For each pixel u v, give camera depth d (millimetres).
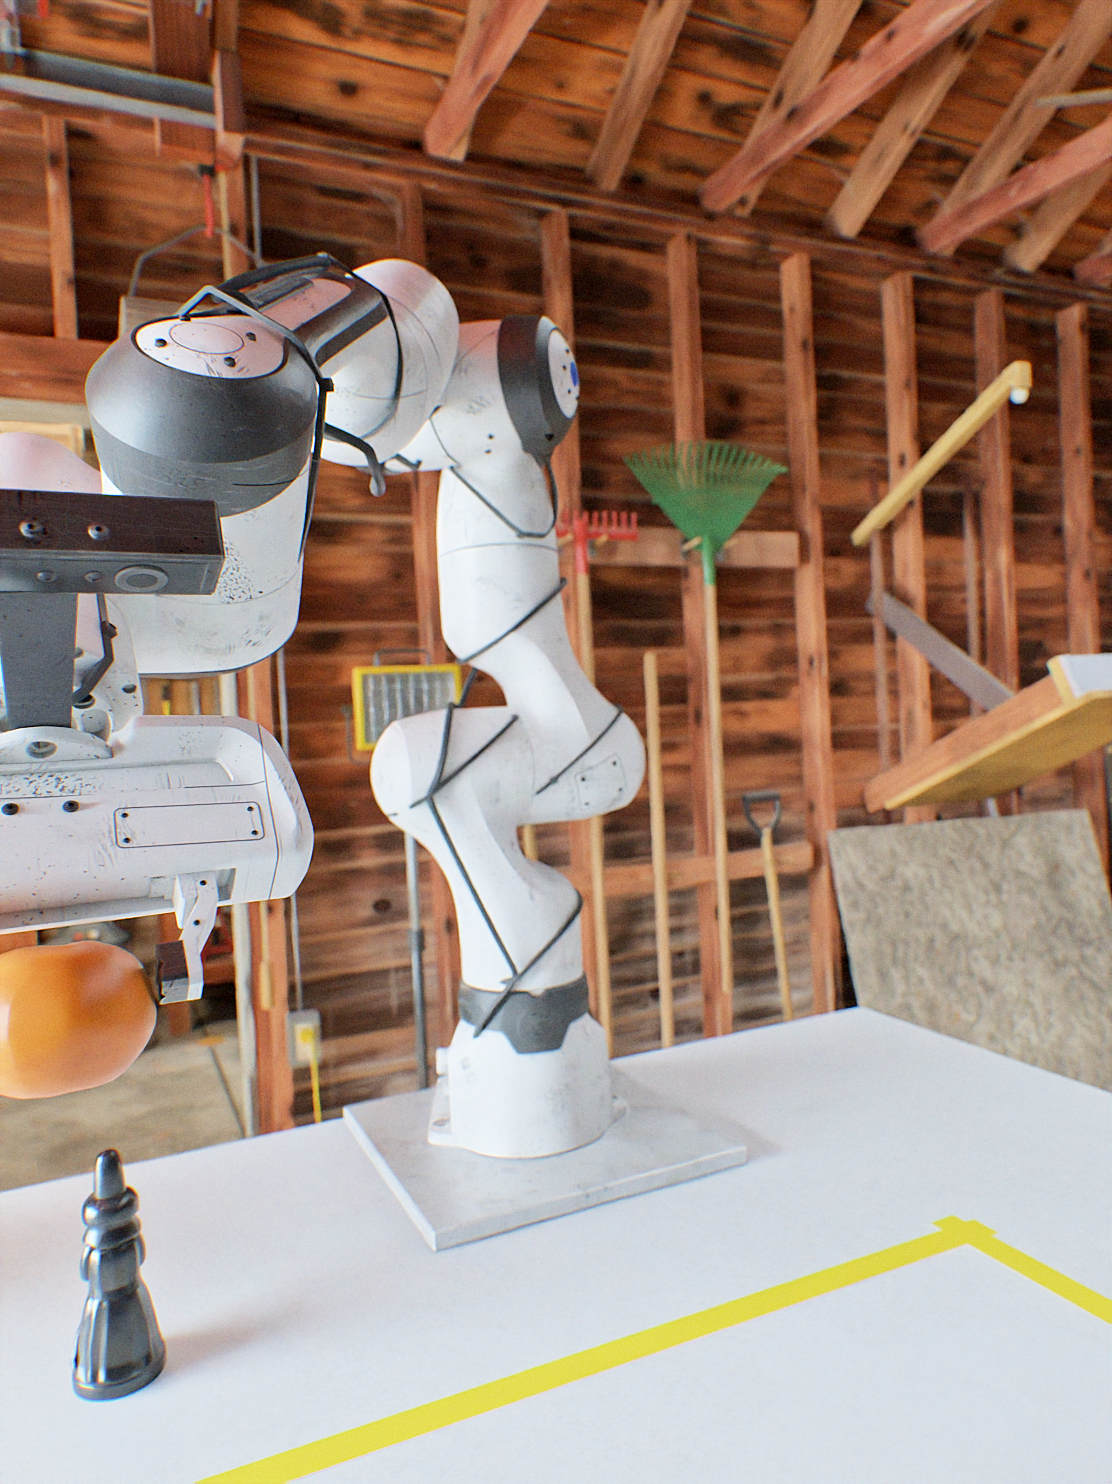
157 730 428
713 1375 600
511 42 2142
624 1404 579
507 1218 779
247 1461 548
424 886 2655
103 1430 579
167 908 415
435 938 2662
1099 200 3441
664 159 2891
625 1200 820
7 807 389
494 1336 648
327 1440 561
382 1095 2612
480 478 881
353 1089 2578
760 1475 520
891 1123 943
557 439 847
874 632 3301
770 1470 523
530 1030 879
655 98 2727
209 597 495
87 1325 612
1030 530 3602
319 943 2542
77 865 383
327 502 2555
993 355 3415
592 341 2868
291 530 501
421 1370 618
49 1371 635
